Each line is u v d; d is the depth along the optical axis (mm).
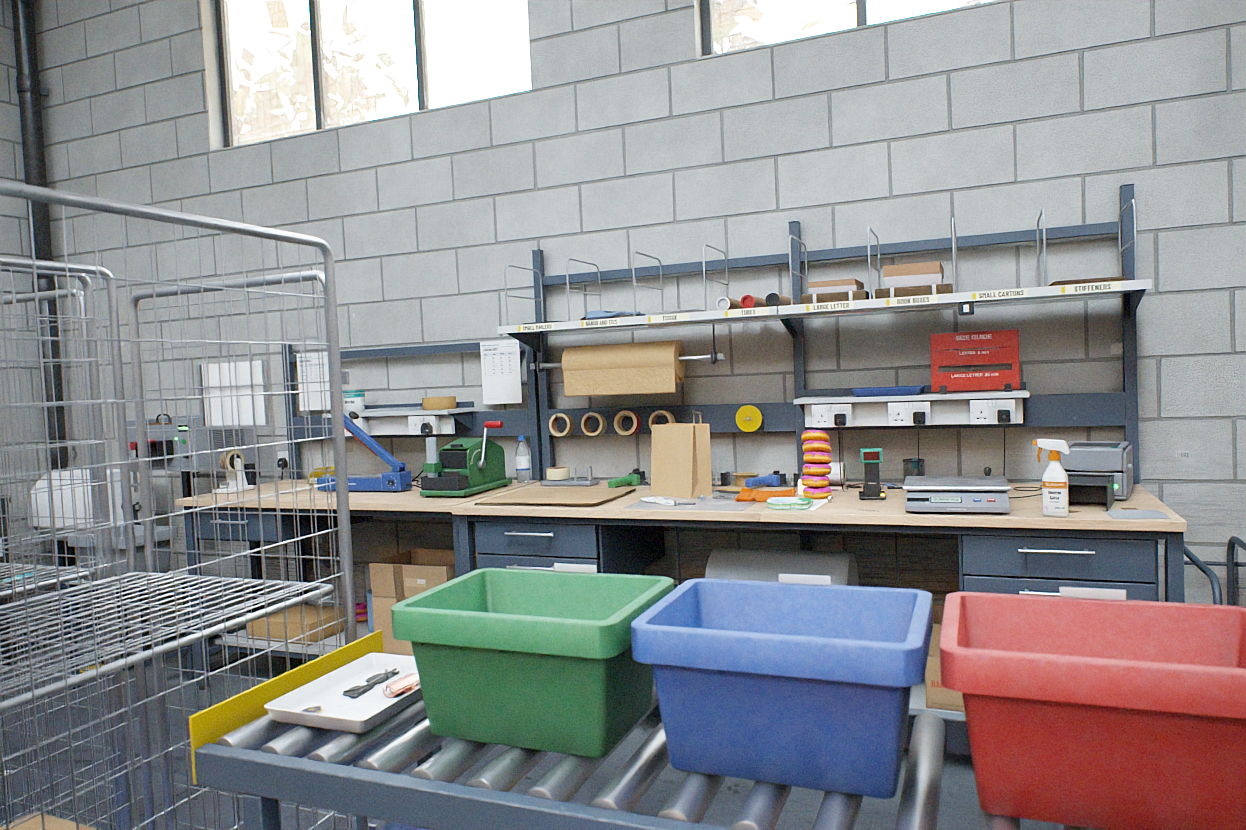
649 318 3382
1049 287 2840
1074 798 1055
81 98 5134
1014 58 3230
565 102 3937
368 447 3914
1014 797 1082
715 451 3764
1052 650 1267
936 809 1148
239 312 4761
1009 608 1291
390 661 1757
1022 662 1033
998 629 1296
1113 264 3144
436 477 3592
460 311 4217
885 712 1126
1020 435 3296
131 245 5048
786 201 3581
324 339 4546
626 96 3821
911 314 3420
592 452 3990
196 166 4816
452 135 4174
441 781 1281
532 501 3256
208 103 4763
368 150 4368
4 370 5080
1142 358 3130
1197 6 2999
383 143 4331
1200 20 2999
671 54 3732
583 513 3102
